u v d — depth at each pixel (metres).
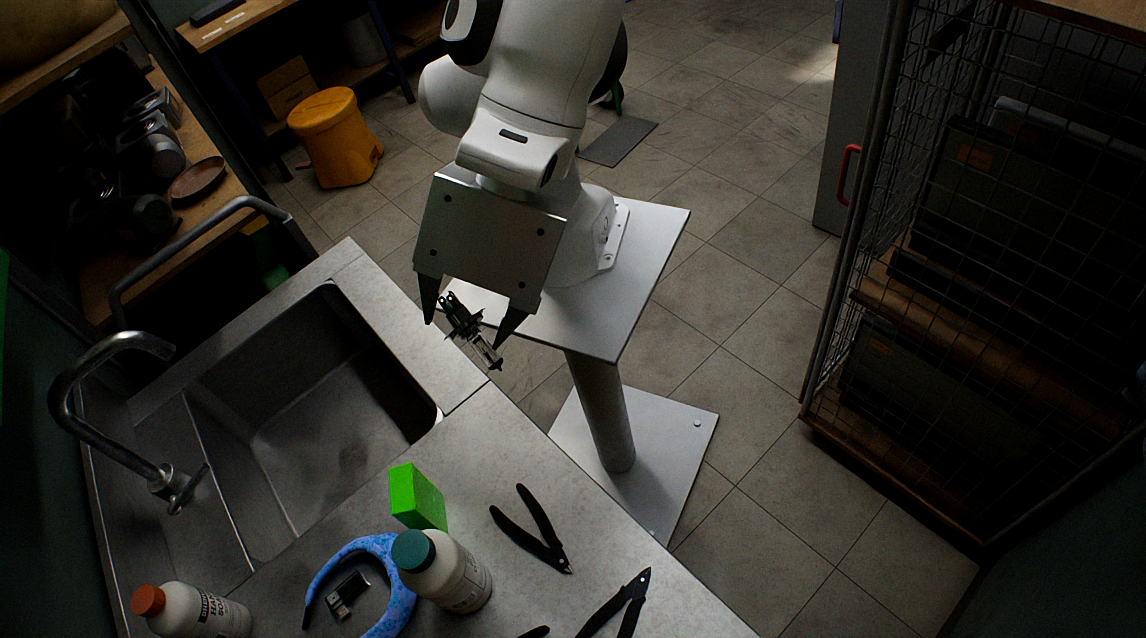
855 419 1.420
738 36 3.000
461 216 0.465
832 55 2.720
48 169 1.309
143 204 0.982
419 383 0.790
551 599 0.575
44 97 1.718
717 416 1.603
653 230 0.963
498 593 0.589
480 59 0.431
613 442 1.407
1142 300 0.495
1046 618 0.677
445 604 0.533
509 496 0.659
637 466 1.557
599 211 0.901
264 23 2.424
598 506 0.631
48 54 0.765
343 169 2.673
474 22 0.416
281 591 0.629
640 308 0.863
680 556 1.392
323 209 2.684
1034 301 0.924
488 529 0.638
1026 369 0.880
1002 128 0.989
